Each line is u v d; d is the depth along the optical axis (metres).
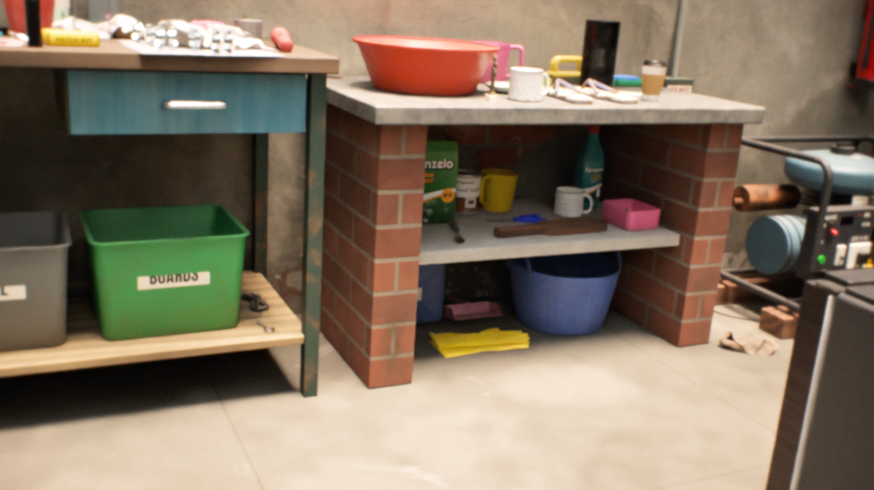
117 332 2.038
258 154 2.479
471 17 2.692
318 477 1.846
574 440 2.071
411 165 2.128
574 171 3.007
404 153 2.112
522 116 2.171
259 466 1.872
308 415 2.104
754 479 1.953
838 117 3.449
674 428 2.162
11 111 2.244
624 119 2.299
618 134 2.863
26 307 1.937
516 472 1.916
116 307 2.017
